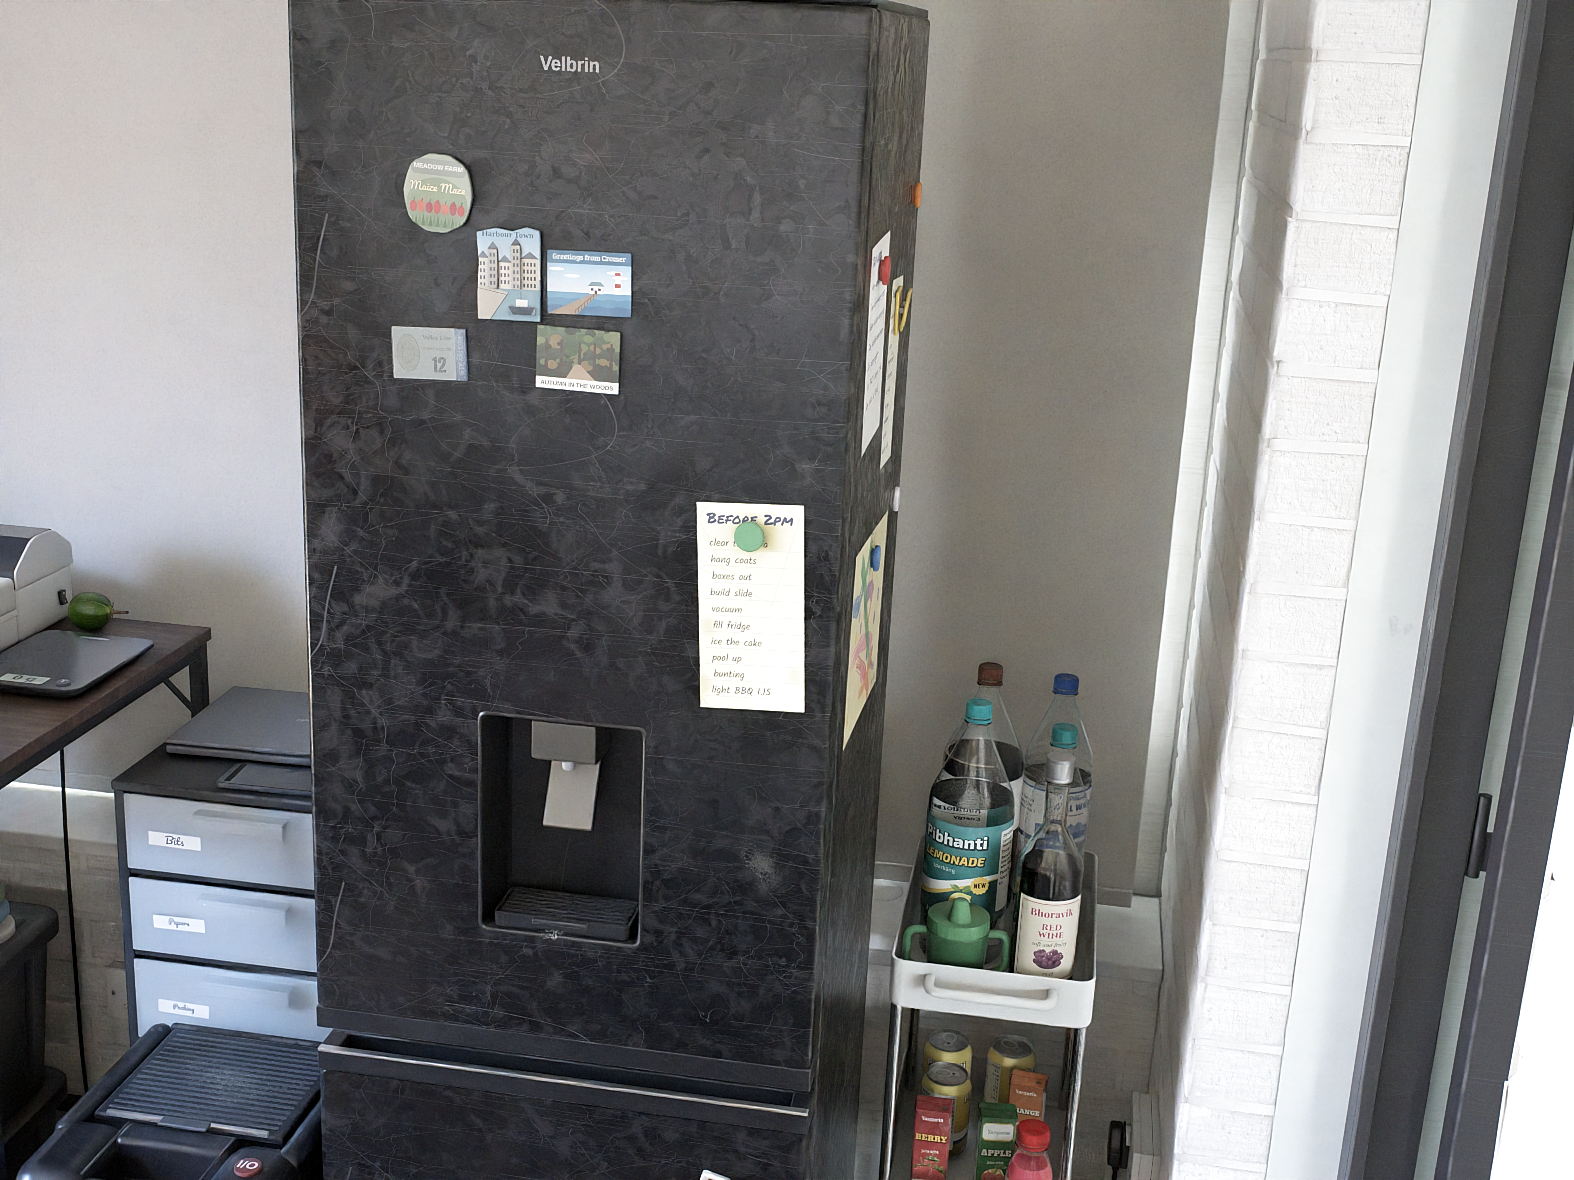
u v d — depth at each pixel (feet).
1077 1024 6.941
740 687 6.025
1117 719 8.584
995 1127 7.569
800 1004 6.315
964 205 8.049
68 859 9.119
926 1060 8.143
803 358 5.689
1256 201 7.267
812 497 5.808
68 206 8.737
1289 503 6.121
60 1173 6.726
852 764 6.807
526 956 6.441
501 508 5.991
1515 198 5.562
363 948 6.542
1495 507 5.869
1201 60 7.723
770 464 5.800
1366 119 5.751
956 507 8.430
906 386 8.313
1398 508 6.064
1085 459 8.270
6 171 8.740
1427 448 5.995
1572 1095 2.082
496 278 5.748
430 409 5.937
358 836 6.418
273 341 8.755
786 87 5.470
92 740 9.530
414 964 6.525
